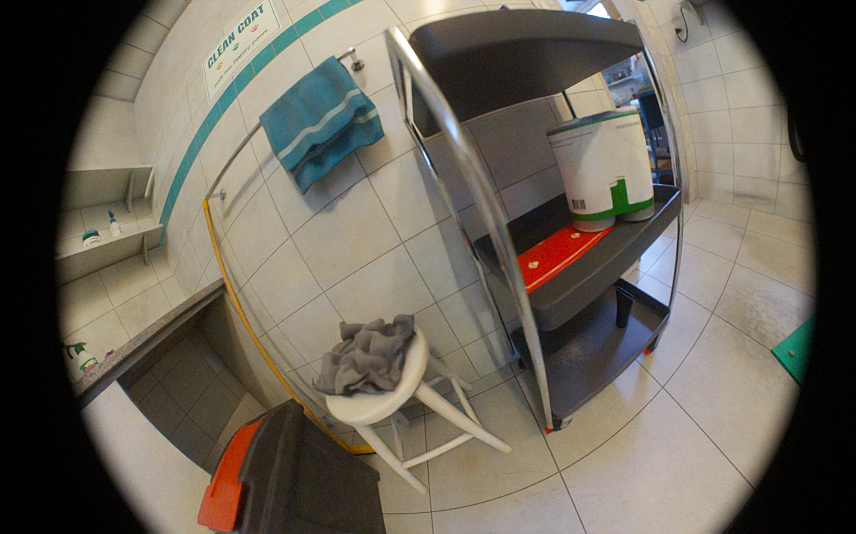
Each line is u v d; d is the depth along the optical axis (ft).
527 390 1.963
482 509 0.990
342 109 1.151
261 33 0.747
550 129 0.988
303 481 0.805
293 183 1.519
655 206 0.884
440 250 1.870
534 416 1.640
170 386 0.842
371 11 0.957
